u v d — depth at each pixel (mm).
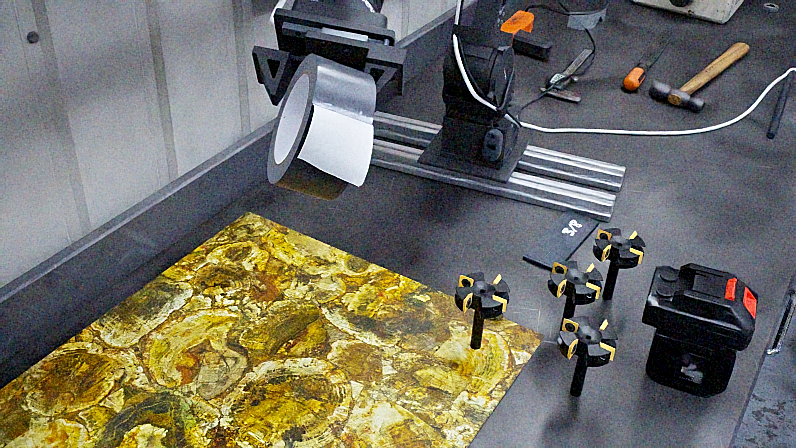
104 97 990
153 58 1049
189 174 1125
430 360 967
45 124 941
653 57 1662
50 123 947
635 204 1253
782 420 2115
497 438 880
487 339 999
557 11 1777
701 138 1426
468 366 961
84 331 984
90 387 913
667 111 1502
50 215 980
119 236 1033
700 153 1384
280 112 731
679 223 1216
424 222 1194
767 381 2224
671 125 1460
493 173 1239
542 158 1294
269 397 912
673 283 918
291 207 1212
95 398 901
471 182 1263
